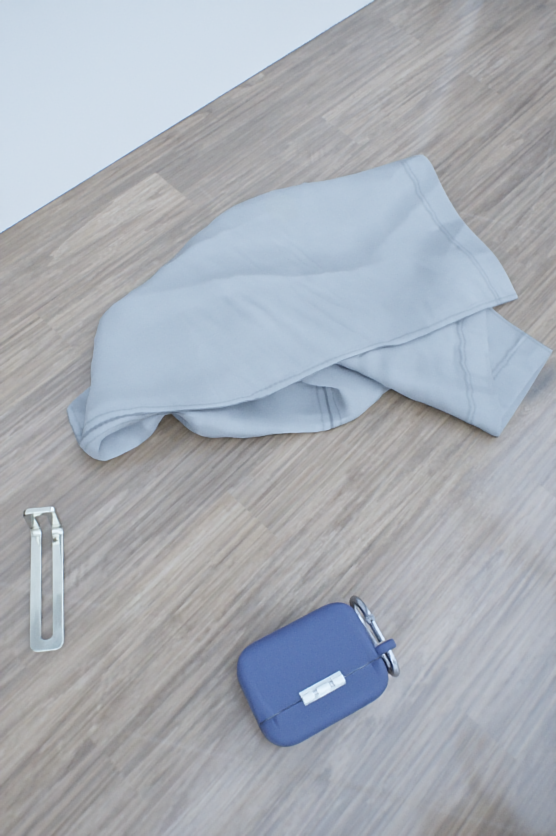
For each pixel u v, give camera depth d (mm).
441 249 461
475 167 510
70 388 394
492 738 339
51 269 428
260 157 490
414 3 589
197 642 342
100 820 305
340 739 331
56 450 377
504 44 578
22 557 350
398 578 368
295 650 322
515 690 350
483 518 389
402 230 467
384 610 360
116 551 357
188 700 330
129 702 327
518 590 373
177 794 313
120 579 351
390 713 338
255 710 314
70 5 363
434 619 361
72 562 352
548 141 532
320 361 394
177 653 339
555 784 333
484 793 328
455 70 556
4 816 301
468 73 557
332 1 539
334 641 324
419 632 357
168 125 489
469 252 461
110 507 367
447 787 327
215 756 321
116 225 449
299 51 544
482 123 532
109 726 321
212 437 383
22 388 391
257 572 361
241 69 509
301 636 325
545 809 328
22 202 432
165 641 341
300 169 489
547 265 477
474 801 326
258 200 445
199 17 441
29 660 330
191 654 339
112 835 303
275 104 515
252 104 512
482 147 521
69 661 332
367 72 543
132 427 378
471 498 393
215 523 370
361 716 336
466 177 505
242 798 315
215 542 365
